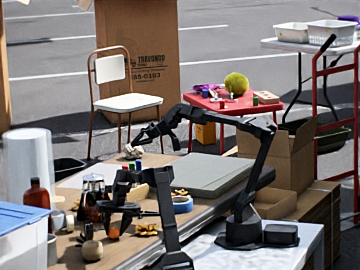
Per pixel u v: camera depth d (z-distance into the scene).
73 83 10.057
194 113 3.486
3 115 7.909
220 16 14.890
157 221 3.492
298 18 14.342
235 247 3.430
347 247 5.237
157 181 2.922
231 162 4.079
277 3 16.278
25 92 9.690
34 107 8.988
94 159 7.156
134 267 3.151
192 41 12.540
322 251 3.651
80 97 9.353
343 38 7.063
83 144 7.596
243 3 16.455
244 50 11.698
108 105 6.858
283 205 4.497
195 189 3.746
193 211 3.585
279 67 10.515
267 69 10.426
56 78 10.366
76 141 7.696
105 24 8.044
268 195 4.687
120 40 8.087
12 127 8.243
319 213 4.749
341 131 7.257
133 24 8.086
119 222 3.496
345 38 7.221
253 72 10.286
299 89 7.549
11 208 2.968
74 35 13.468
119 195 3.280
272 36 12.710
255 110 6.593
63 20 15.118
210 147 7.367
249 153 4.755
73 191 3.881
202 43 12.347
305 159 4.874
